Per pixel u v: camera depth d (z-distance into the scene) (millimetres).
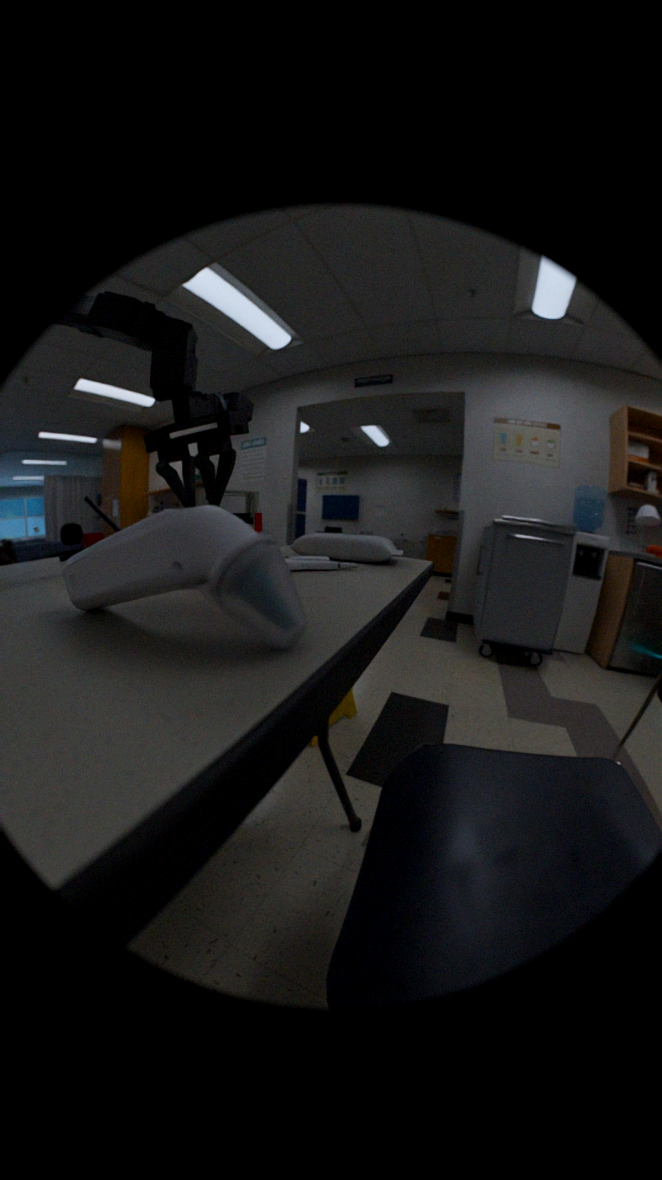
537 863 218
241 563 99
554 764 369
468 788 347
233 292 1342
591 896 155
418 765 409
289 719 80
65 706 61
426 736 1070
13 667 71
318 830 655
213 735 63
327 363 2411
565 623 1887
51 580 228
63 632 109
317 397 2648
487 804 316
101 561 115
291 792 780
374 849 283
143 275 915
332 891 484
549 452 1903
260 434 3044
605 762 344
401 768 415
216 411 285
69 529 3377
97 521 5313
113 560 112
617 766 326
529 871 210
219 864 516
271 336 1931
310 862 558
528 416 1894
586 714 1131
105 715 62
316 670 103
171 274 987
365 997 111
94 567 117
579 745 925
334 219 726
